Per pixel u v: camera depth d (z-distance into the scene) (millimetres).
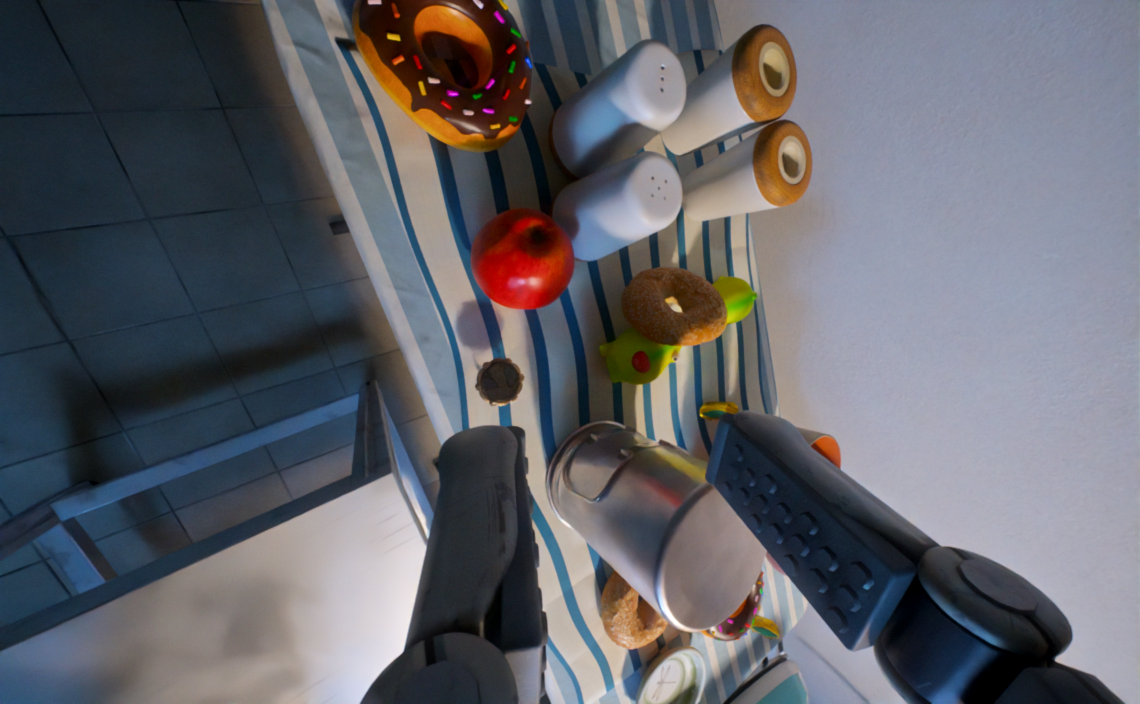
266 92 868
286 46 219
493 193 281
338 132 233
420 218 259
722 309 312
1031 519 421
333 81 229
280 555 347
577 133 263
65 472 779
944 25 354
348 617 380
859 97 423
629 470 258
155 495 848
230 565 330
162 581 310
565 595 349
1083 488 380
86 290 768
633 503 236
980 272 389
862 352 510
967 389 430
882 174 429
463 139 243
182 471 763
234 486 914
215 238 852
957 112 366
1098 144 307
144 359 818
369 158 242
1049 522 409
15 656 276
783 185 285
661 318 295
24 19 698
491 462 54
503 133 252
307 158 916
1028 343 378
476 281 258
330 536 365
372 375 1031
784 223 539
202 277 848
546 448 324
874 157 430
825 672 773
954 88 362
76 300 763
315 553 360
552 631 346
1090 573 396
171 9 784
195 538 889
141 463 832
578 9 299
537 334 309
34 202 725
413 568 406
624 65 217
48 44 714
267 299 907
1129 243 311
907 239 430
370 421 634
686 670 429
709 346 406
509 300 252
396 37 210
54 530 688
